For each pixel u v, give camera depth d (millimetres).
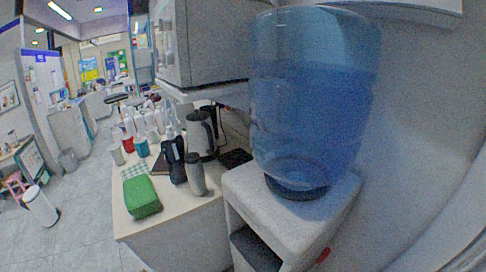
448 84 188
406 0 146
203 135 785
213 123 964
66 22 2334
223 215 708
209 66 453
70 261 766
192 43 399
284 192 383
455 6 76
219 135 1082
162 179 714
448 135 210
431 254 166
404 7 164
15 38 766
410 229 311
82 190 1554
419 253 220
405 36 241
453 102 186
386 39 284
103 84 4220
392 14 220
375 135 388
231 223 584
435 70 207
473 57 113
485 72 95
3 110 921
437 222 220
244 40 480
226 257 903
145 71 3467
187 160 554
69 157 1764
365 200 449
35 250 666
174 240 595
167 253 600
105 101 2516
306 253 317
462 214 129
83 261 818
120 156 784
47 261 650
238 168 502
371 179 422
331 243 611
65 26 2312
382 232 399
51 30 1751
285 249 297
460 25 113
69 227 1060
